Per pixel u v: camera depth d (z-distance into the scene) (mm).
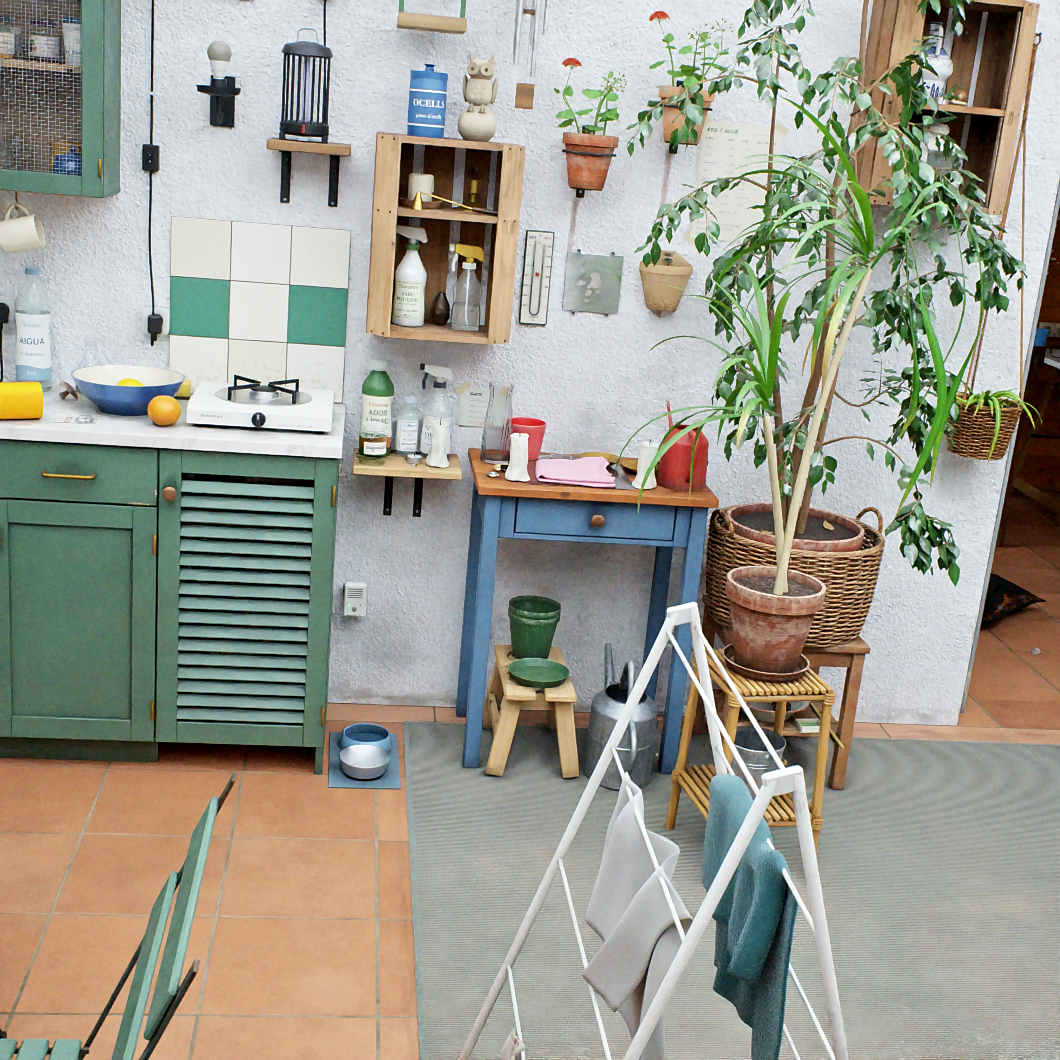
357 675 4000
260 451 3292
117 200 3559
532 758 3773
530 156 3637
